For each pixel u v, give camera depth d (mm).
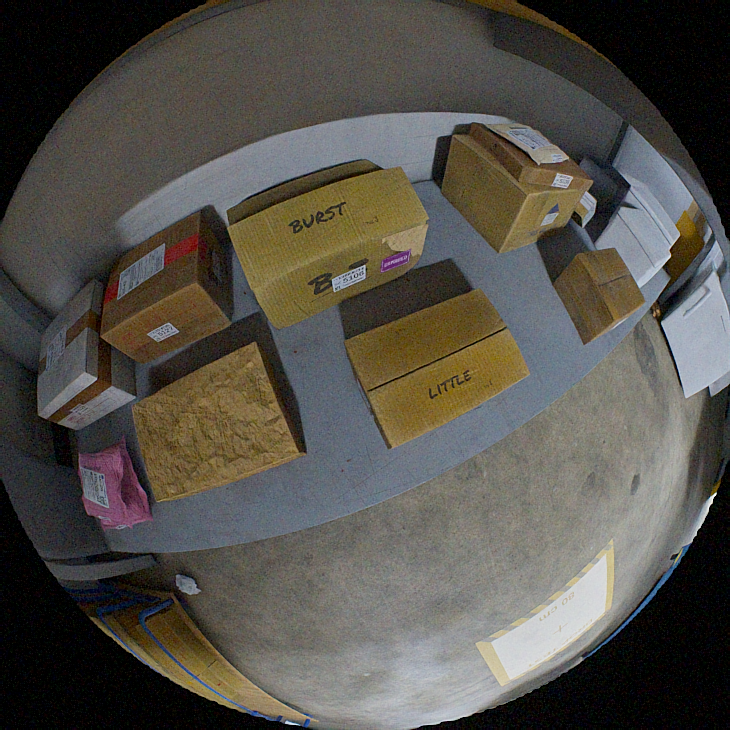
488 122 545
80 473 338
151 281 401
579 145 647
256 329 537
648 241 408
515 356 422
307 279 444
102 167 258
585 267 440
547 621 375
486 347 425
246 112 359
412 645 415
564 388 483
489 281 570
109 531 354
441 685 296
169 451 393
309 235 405
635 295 421
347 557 541
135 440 451
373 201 417
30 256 226
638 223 433
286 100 370
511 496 579
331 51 282
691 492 377
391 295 557
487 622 427
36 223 187
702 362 427
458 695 233
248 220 382
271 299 438
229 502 420
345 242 416
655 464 533
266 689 269
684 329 542
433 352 423
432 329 440
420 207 434
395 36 262
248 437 407
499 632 398
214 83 259
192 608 431
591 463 585
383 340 437
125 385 451
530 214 477
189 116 300
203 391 432
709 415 517
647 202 445
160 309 399
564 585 435
